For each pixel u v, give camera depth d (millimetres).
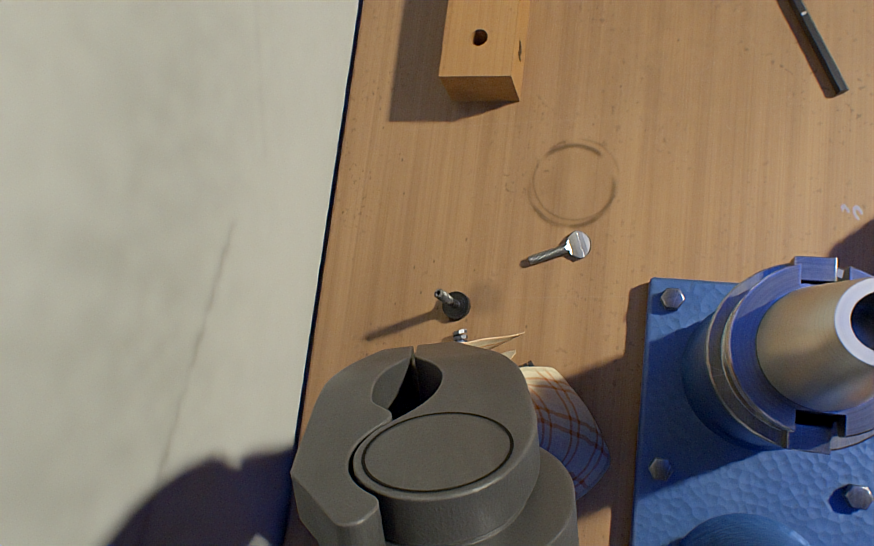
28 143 253
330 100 485
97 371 294
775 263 405
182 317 345
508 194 455
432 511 158
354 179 486
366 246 474
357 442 186
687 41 442
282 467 456
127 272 306
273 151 417
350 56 511
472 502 159
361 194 482
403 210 472
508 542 160
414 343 453
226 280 380
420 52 490
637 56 448
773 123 419
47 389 269
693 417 390
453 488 160
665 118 437
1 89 241
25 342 258
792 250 403
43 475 270
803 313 221
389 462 174
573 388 422
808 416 362
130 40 298
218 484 386
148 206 316
